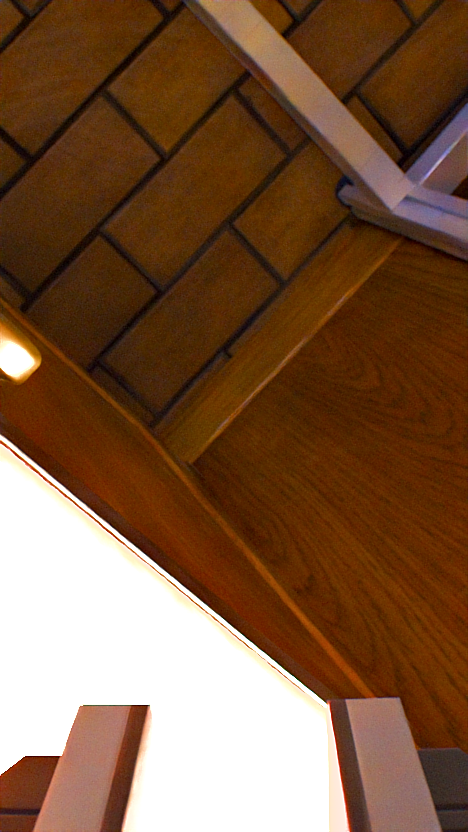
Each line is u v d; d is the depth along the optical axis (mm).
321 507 981
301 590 928
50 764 101
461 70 1234
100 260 1180
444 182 1112
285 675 279
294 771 282
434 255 1113
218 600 289
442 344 1010
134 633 255
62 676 253
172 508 687
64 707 256
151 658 258
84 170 1146
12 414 479
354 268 1195
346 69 1195
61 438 543
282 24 1159
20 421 480
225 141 1180
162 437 1248
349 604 877
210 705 267
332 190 1233
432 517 875
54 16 1091
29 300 1171
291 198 1221
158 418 1254
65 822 82
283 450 1078
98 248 1175
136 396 1239
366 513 934
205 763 272
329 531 952
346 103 1207
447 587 815
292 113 1071
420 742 625
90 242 1171
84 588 247
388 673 801
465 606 791
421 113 1236
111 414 941
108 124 1139
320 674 571
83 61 1112
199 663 263
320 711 281
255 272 1235
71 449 538
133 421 1064
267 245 1230
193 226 1198
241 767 276
